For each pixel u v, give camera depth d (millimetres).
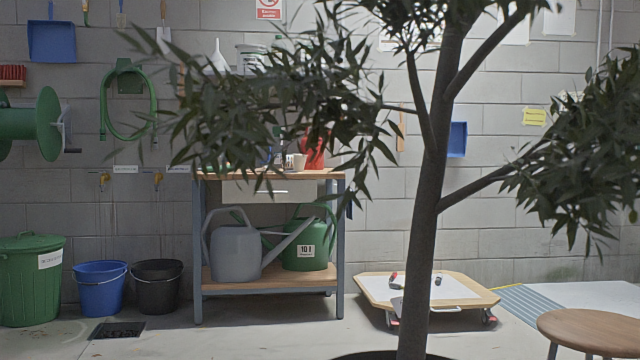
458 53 1105
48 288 2869
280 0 3205
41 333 2736
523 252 3573
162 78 3160
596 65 3515
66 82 3091
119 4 3042
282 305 3199
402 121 3305
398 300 1435
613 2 3462
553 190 890
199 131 752
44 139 2782
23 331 2762
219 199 3271
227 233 2859
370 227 3415
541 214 854
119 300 3042
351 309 3132
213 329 2803
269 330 2793
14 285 2773
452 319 2972
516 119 3477
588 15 3475
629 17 3514
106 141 3151
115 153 746
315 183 2869
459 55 1108
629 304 3089
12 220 3123
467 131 3346
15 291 2779
